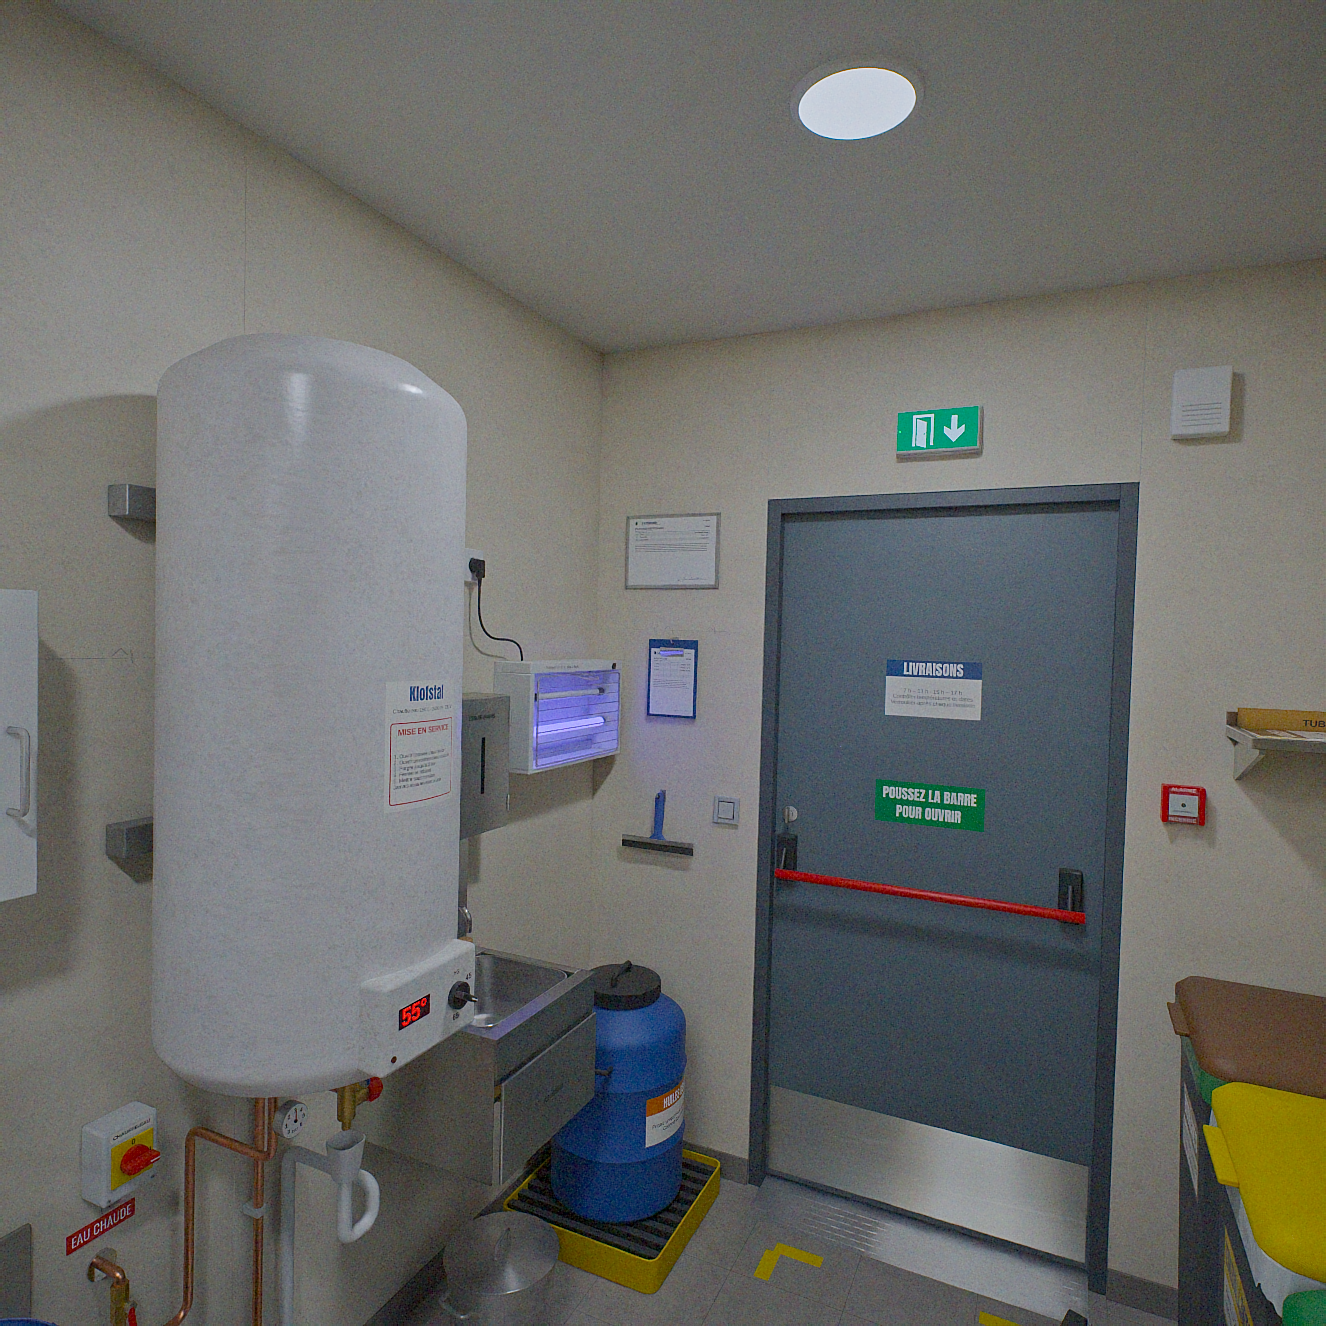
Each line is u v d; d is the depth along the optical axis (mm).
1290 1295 1057
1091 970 2258
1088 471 2199
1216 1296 1666
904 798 2457
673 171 1689
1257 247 1945
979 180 1694
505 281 2239
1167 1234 2149
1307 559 2006
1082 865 2263
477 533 2239
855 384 2450
